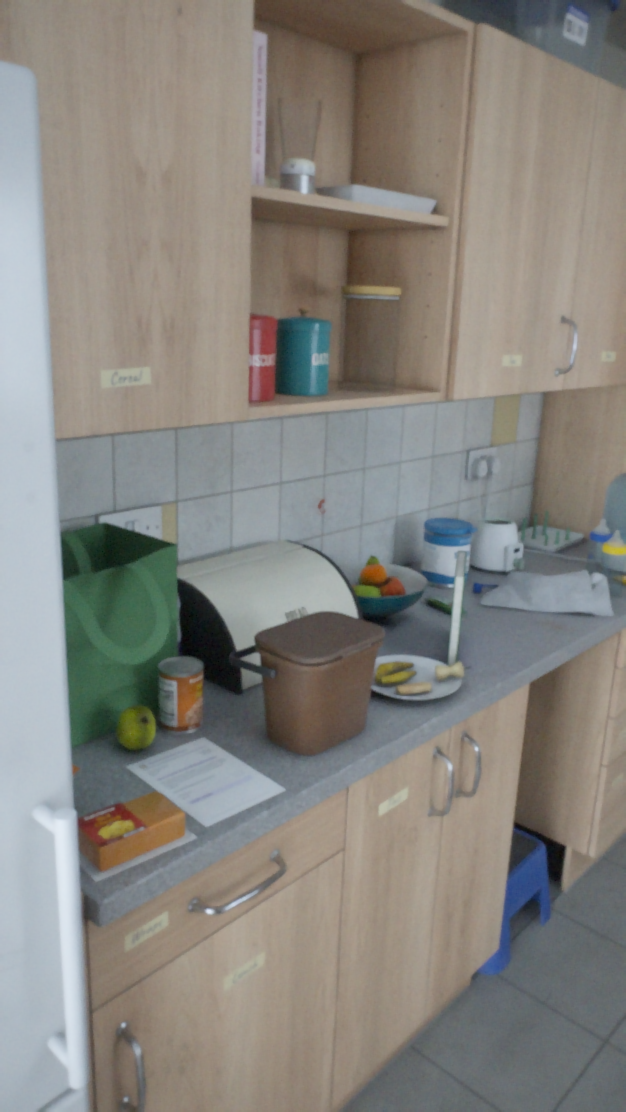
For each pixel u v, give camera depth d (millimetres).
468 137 1719
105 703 1424
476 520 2651
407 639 1895
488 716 1747
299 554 1867
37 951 938
